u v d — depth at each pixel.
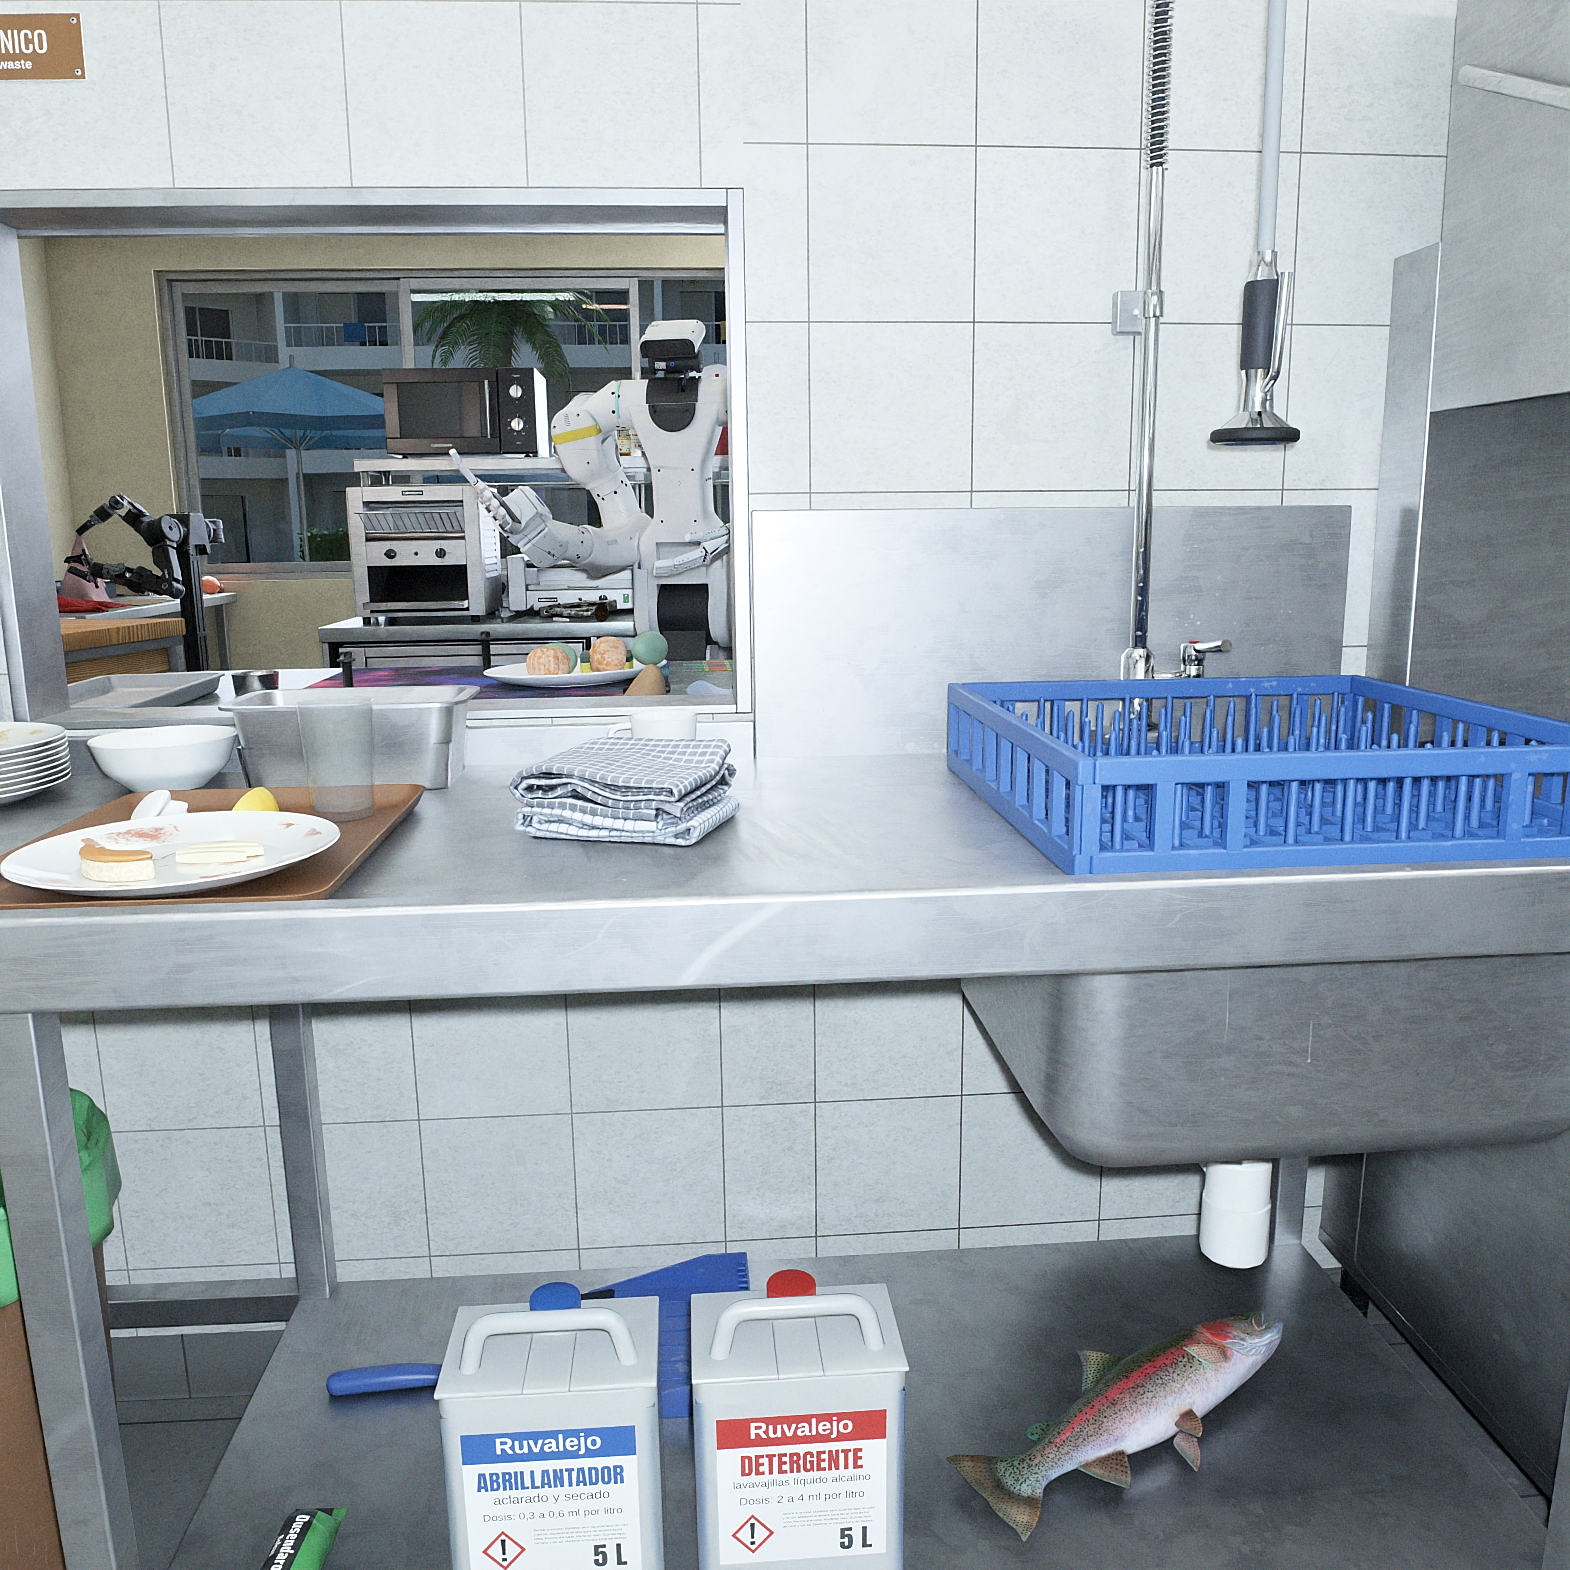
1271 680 1.494
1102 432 1.566
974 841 1.146
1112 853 1.007
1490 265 1.362
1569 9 1.221
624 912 0.895
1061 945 0.926
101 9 1.386
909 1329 1.542
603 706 1.591
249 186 1.434
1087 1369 1.411
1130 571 1.564
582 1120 1.688
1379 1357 1.472
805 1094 1.706
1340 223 1.539
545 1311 1.104
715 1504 1.116
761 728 1.566
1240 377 1.566
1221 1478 1.288
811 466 1.546
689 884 1.019
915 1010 1.695
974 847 1.125
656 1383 1.090
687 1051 1.681
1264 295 1.175
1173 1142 1.061
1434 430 1.496
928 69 1.468
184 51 1.401
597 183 1.464
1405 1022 1.050
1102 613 1.572
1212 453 1.582
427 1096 1.664
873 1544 1.137
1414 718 1.308
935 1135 1.734
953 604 1.555
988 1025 1.273
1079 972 0.933
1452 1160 1.480
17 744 1.404
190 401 5.670
